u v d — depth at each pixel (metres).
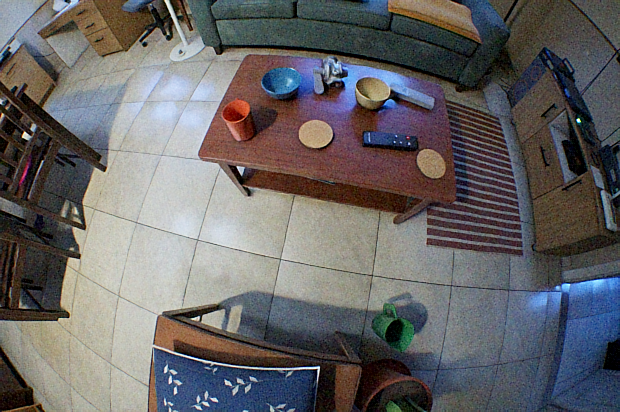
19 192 0.607
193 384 0.365
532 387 0.694
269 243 0.993
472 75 1.072
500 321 0.849
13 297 0.484
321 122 0.667
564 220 0.705
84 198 1.072
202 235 1.004
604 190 0.478
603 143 0.605
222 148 0.658
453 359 0.813
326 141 0.646
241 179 0.909
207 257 0.974
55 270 0.926
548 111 0.810
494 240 0.970
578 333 0.747
